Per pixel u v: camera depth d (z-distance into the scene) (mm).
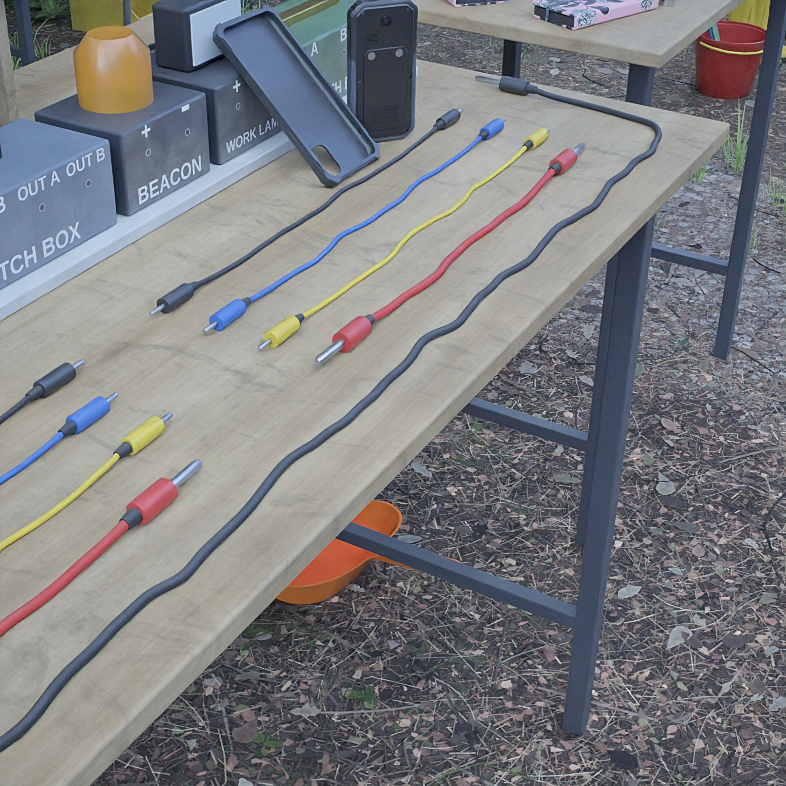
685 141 1230
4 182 927
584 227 1070
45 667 643
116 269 996
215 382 864
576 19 1499
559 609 1548
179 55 1115
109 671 642
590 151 1205
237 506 754
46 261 973
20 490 763
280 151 1179
